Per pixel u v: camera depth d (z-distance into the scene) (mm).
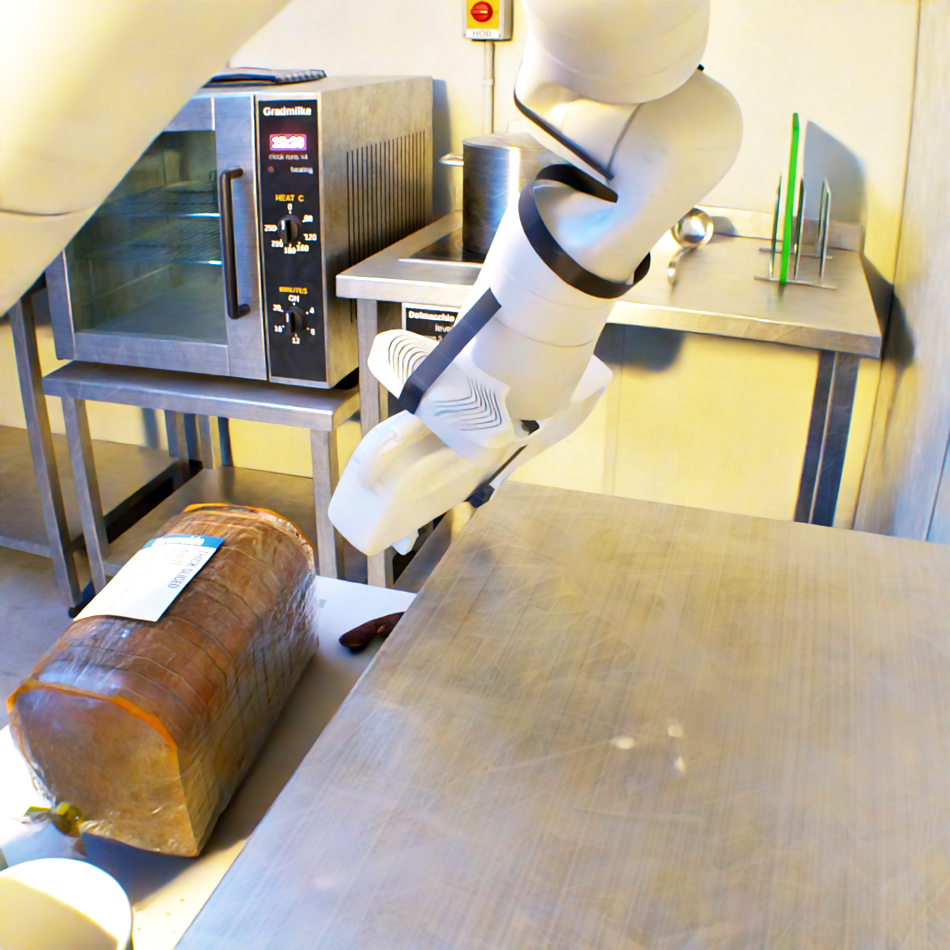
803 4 1832
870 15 1798
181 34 184
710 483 2369
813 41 1861
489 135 1773
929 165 1606
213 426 2609
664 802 440
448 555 641
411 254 1799
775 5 1851
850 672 526
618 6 294
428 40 2102
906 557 641
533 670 532
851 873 393
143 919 498
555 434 642
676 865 404
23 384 2032
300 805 435
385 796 443
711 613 582
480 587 607
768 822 425
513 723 492
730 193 2061
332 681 704
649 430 2359
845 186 1975
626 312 1550
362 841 416
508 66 2080
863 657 539
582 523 682
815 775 452
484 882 396
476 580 614
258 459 2735
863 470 2228
